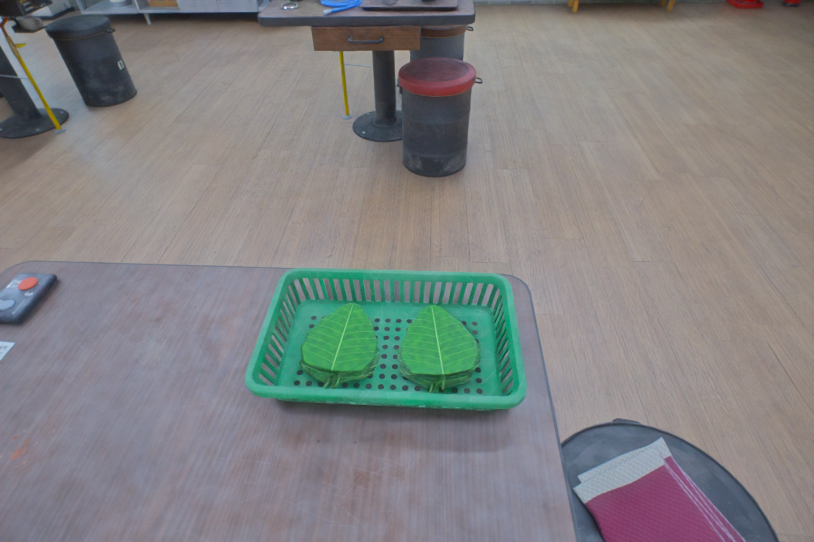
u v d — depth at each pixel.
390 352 0.573
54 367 0.572
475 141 2.416
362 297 0.623
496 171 2.199
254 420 0.513
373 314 0.619
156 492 0.459
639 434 0.773
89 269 0.703
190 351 0.585
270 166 2.287
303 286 0.619
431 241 1.835
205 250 1.830
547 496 0.447
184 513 0.444
